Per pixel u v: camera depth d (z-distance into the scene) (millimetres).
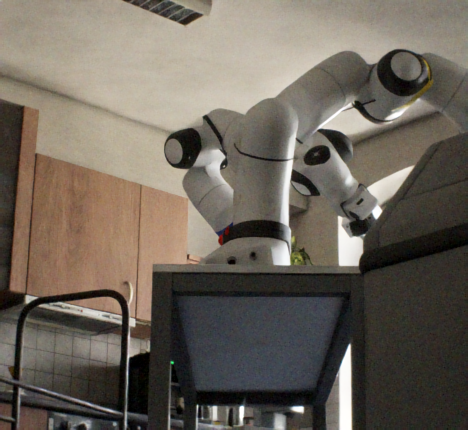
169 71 5545
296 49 5307
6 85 5603
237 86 5694
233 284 2014
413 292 1538
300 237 6536
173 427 5026
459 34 4713
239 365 2763
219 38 5217
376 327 1572
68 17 5037
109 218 5398
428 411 1469
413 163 5986
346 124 6110
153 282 2015
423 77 2367
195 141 3029
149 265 5488
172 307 2021
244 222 2230
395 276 1568
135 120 6102
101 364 5568
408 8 4521
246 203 2245
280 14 4996
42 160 5222
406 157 6035
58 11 4985
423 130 5983
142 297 5412
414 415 1485
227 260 2179
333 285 2011
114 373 5605
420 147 5972
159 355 1972
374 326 1575
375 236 1614
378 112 2457
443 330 1484
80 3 4918
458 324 1468
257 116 2226
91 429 4752
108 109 5971
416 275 1541
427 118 5979
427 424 1465
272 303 2211
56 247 5157
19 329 4322
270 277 2017
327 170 2730
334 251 6296
